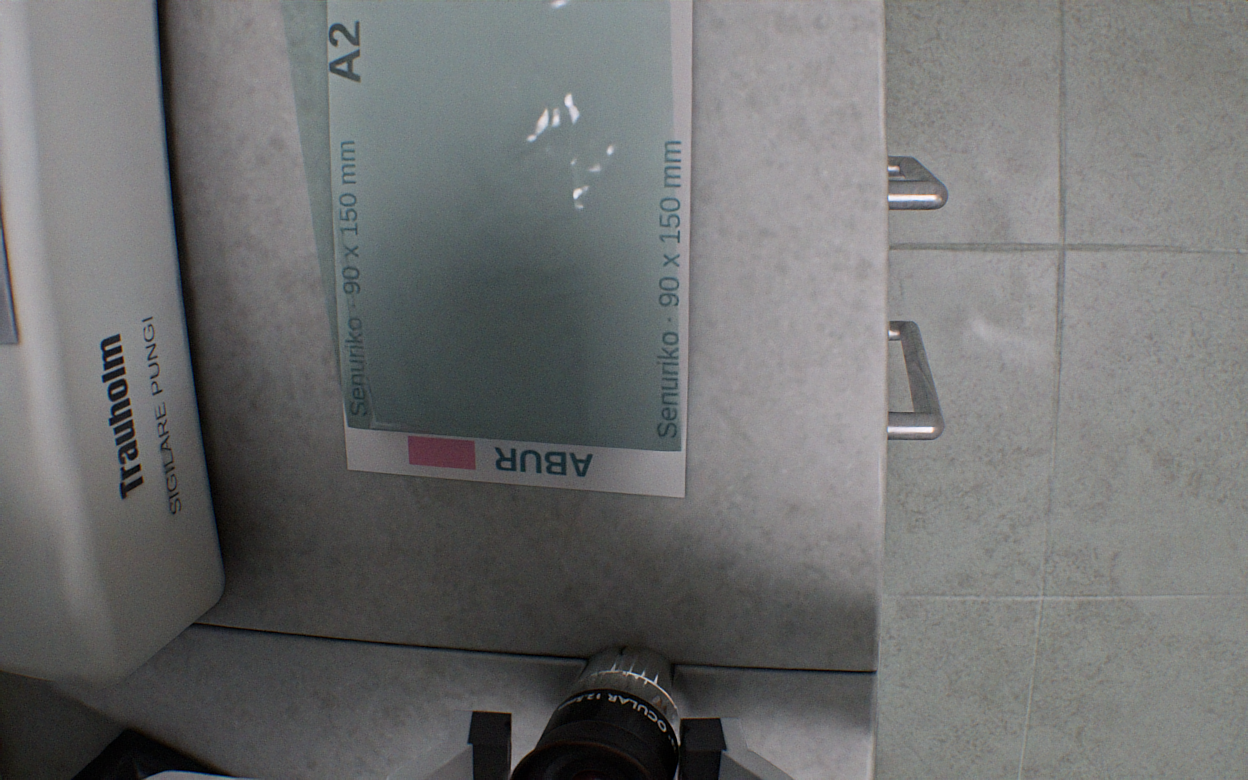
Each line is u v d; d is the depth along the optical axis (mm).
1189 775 1190
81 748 337
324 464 285
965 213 1089
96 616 233
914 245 1109
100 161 231
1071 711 1202
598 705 249
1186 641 1151
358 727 306
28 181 209
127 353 244
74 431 225
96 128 229
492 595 284
